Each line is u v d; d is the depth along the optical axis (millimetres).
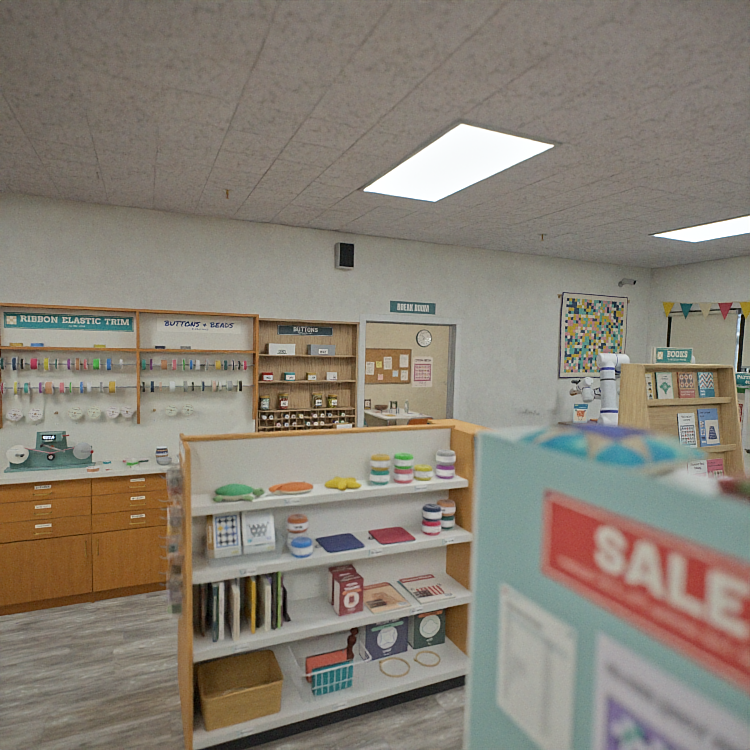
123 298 3999
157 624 3324
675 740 777
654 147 2548
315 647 2742
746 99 2043
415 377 9073
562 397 5883
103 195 3666
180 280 4156
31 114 2350
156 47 1782
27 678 2770
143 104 2222
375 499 2824
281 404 4383
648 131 2363
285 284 4503
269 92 2086
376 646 2791
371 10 1556
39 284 3771
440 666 2753
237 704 2289
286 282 4505
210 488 2462
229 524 2465
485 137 2458
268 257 4427
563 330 5783
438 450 2884
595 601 914
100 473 3491
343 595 2527
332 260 4660
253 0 1523
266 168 3005
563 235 4579
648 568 817
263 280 4424
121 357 3828
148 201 3795
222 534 2438
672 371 3708
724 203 3474
